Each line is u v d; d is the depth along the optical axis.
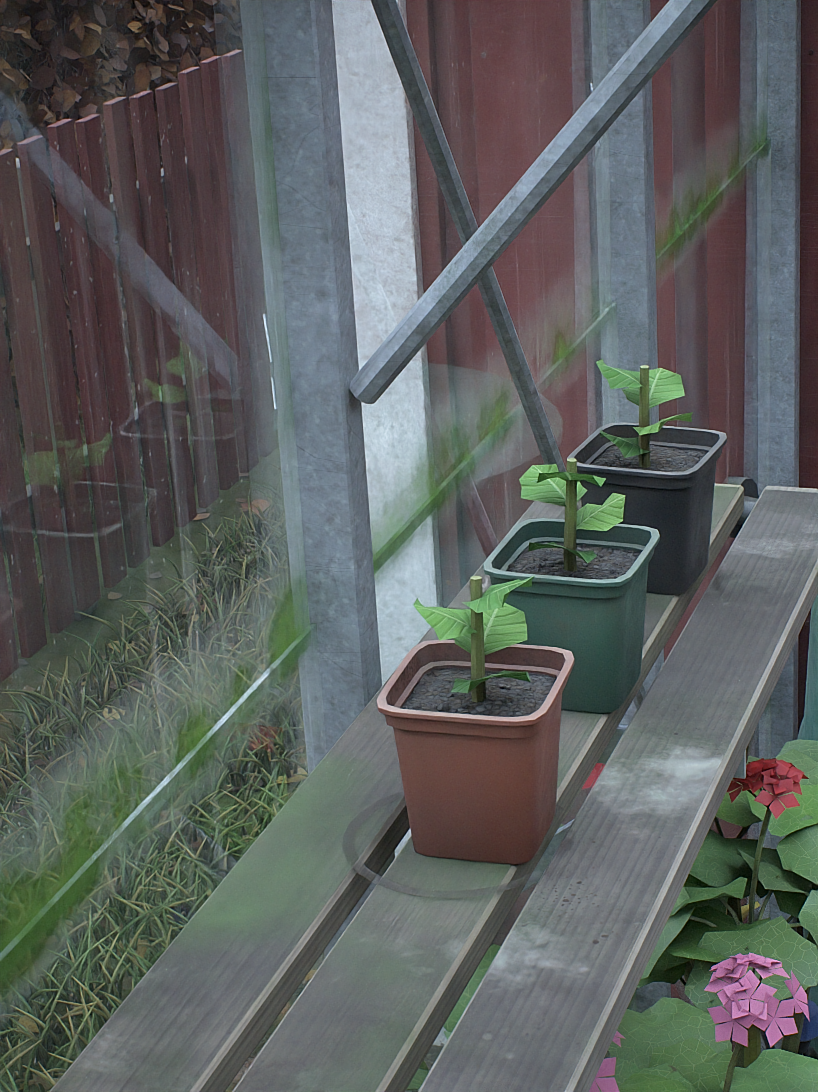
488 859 0.952
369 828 0.989
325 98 1.031
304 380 1.084
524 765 0.928
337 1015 0.854
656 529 1.099
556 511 1.338
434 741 0.933
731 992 1.002
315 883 0.947
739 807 1.321
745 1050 1.309
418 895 0.933
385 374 1.074
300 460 1.102
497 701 0.950
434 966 0.881
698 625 1.170
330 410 1.085
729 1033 1.000
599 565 1.094
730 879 1.272
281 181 1.048
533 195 1.013
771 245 2.200
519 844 0.946
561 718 1.079
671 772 1.020
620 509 1.068
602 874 0.939
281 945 0.903
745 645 1.143
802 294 2.235
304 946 0.906
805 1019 1.356
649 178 1.618
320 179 1.041
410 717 0.925
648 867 0.942
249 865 0.965
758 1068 1.086
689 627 1.168
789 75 2.131
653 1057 1.096
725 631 1.161
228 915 0.926
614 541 1.109
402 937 0.903
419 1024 0.846
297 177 1.045
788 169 2.165
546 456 1.387
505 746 0.924
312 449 1.097
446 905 0.924
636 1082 1.025
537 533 1.121
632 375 1.201
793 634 1.174
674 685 1.105
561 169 1.005
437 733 0.930
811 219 2.203
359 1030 0.844
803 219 2.206
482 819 0.943
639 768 1.026
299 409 1.091
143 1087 0.818
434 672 0.986
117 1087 0.819
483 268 1.038
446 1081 0.810
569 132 0.997
